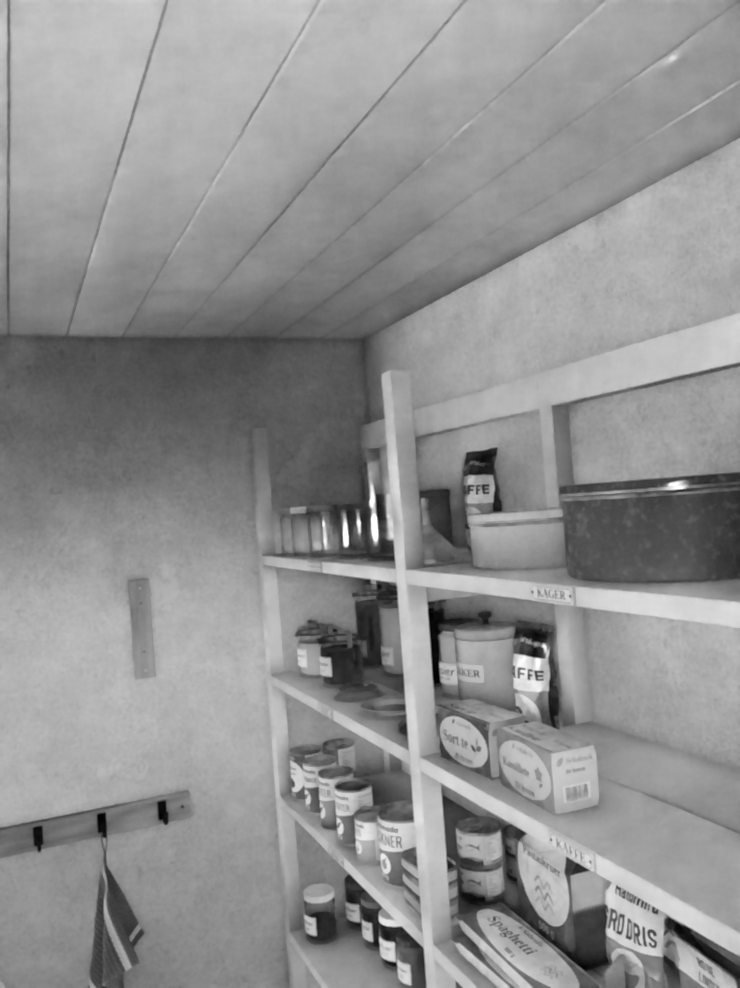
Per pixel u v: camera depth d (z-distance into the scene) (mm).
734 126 1000
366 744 2092
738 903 750
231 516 1980
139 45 738
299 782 1896
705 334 1061
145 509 1903
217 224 1206
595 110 931
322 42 754
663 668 1216
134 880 1863
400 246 1379
